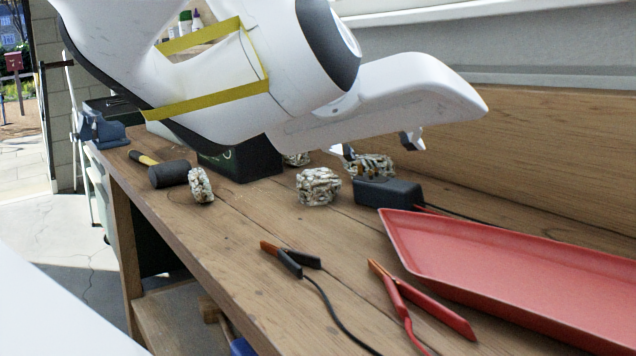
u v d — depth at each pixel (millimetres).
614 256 612
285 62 321
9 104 10539
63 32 269
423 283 538
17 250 2627
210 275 621
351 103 447
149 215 903
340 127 478
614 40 705
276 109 338
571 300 562
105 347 122
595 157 699
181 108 341
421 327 502
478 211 736
